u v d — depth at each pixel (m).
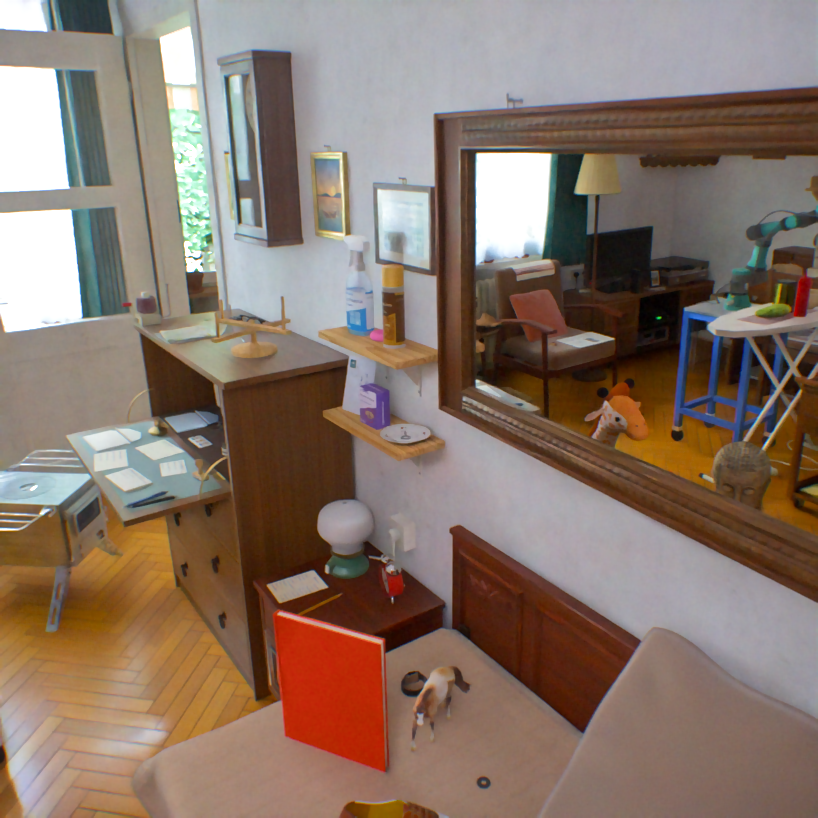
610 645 1.500
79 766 2.167
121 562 3.223
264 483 2.198
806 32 1.002
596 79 1.301
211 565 2.514
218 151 2.797
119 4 3.413
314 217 2.239
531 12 1.392
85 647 2.681
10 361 3.459
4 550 2.852
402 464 2.141
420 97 1.721
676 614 1.404
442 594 2.106
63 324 3.549
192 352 2.297
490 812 1.398
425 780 1.471
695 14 1.126
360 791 1.448
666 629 1.367
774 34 1.037
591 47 1.296
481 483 1.838
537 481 1.659
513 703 1.664
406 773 1.488
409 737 1.577
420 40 1.678
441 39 1.618
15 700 2.430
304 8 2.067
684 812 1.132
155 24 3.041
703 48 1.127
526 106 1.452
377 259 1.997
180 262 3.819
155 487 2.199
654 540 1.411
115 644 2.695
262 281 2.707
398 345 1.883
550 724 1.603
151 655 2.632
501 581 1.756
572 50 1.332
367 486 2.352
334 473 2.333
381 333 1.985
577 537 1.588
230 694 2.439
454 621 1.986
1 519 2.803
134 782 1.562
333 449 2.305
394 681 1.740
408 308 1.946
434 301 1.843
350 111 1.981
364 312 1.970
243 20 2.395
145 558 3.251
